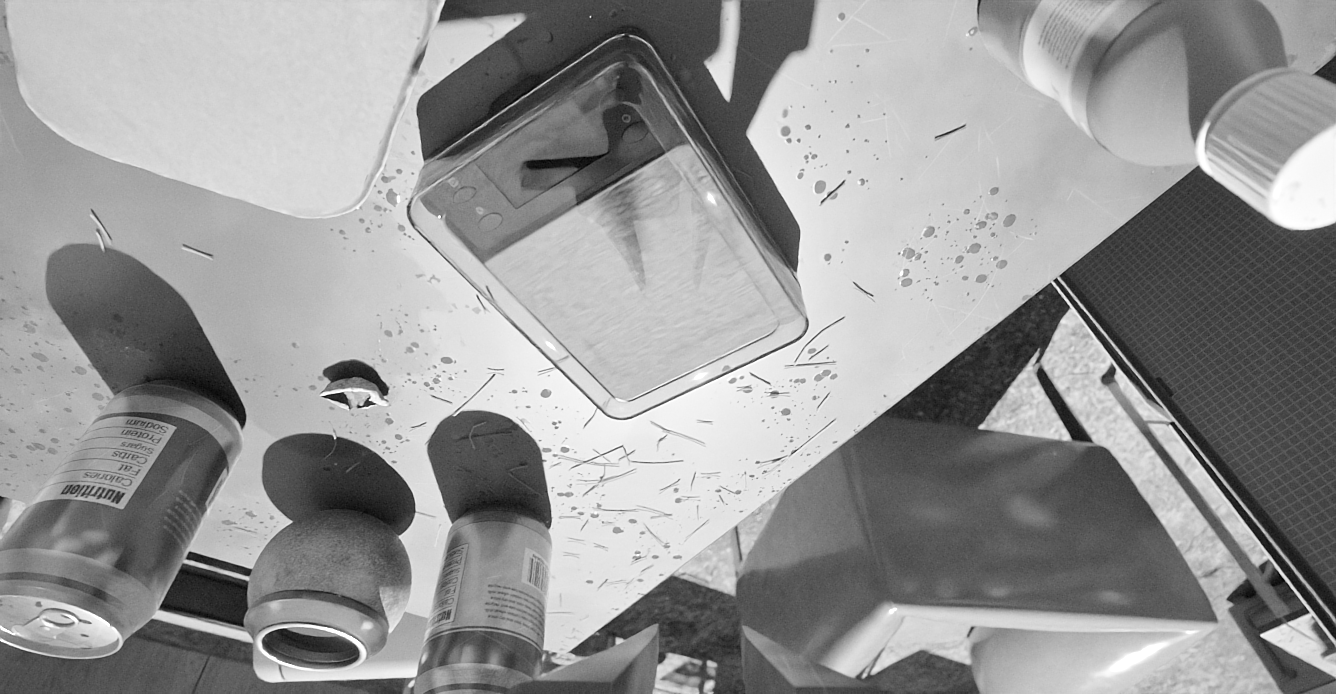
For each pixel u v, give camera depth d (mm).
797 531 1426
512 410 370
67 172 267
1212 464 330
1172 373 367
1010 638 1493
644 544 462
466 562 382
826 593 1258
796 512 1448
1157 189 302
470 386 357
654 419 381
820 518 1330
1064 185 298
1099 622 1152
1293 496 298
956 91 268
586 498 425
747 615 1648
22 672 1480
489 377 354
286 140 225
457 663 338
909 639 1673
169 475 304
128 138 216
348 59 212
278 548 368
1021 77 233
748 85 262
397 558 393
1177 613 1187
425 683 339
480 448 389
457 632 350
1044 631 1409
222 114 216
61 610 261
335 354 338
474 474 404
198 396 335
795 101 267
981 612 1101
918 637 1662
